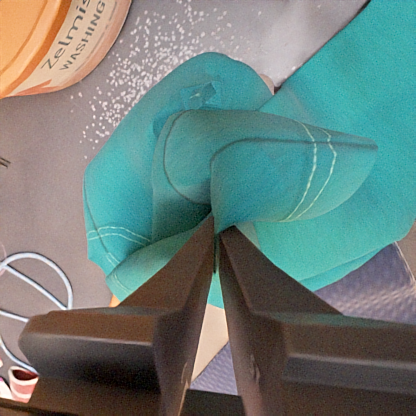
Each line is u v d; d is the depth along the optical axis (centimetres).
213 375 30.0
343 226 16.9
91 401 6.4
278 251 18.8
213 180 10.9
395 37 14.6
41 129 24.9
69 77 19.4
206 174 12.4
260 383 6.3
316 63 16.6
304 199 9.9
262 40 17.5
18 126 25.5
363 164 9.6
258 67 18.1
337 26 16.2
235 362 9.2
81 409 6.4
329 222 17.0
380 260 18.9
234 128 10.8
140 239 22.1
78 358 6.1
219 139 10.9
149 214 20.8
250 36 17.6
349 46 15.5
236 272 8.0
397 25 14.4
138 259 16.5
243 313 7.4
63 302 33.3
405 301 20.5
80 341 5.6
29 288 34.2
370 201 16.8
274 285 7.2
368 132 16.7
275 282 7.3
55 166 26.0
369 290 19.7
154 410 5.9
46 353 6.3
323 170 9.6
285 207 9.8
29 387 40.7
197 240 9.9
